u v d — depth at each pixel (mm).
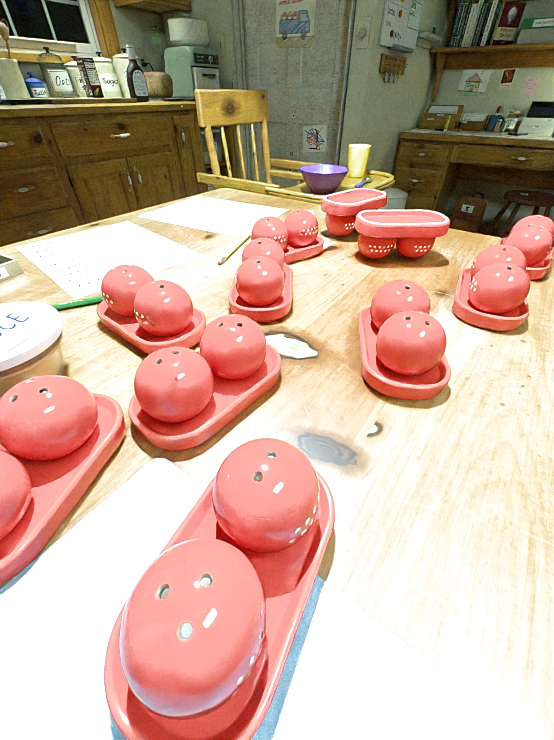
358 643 162
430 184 2459
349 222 587
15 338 274
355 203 562
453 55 2372
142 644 114
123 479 233
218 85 2207
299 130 2225
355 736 138
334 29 1816
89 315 403
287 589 168
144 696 112
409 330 272
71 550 194
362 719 142
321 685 150
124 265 359
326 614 171
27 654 158
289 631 150
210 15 2071
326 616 170
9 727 140
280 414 281
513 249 401
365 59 1737
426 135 2305
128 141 1827
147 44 2255
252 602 130
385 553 196
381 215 531
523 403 291
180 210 757
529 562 193
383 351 289
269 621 158
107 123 1709
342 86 1934
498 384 310
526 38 2009
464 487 229
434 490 227
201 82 2100
